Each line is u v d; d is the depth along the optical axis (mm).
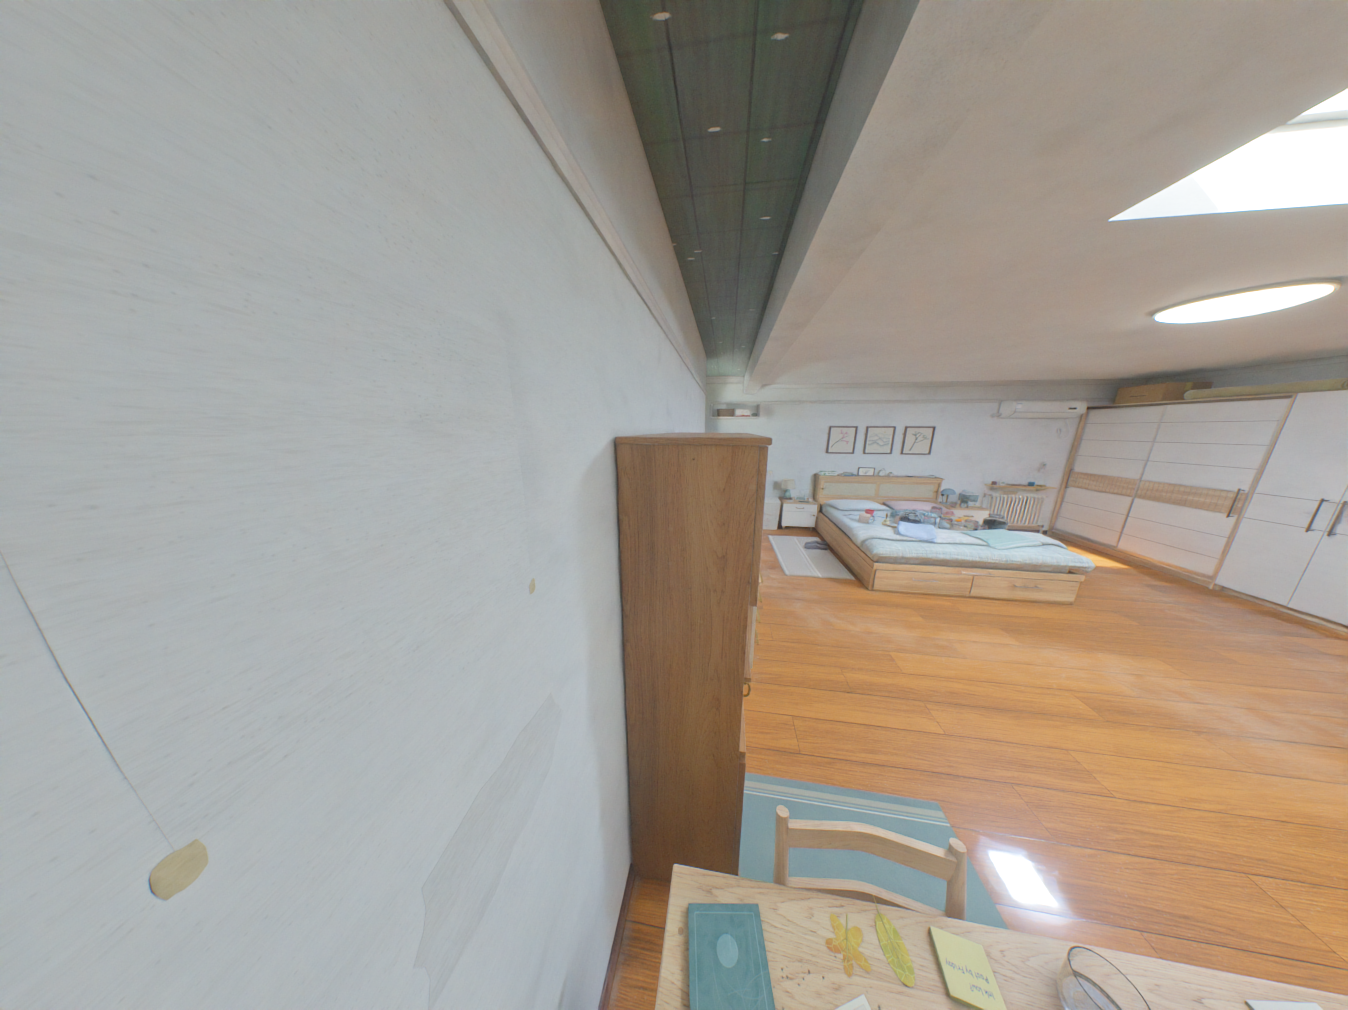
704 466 718
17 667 120
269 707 187
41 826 125
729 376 4654
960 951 553
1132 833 1185
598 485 660
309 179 196
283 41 182
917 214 955
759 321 2283
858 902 616
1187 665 2034
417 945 290
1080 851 1134
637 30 616
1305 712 1697
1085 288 1450
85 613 132
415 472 270
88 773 134
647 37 627
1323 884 1054
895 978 531
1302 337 2198
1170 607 2699
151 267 144
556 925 555
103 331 133
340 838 226
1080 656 2111
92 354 131
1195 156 749
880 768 1409
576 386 547
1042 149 732
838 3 576
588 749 664
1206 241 1086
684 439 702
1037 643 2238
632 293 830
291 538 194
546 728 495
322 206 202
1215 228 1016
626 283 780
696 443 701
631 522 775
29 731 122
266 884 189
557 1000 571
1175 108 638
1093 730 1591
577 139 516
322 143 201
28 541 121
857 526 3251
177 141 149
